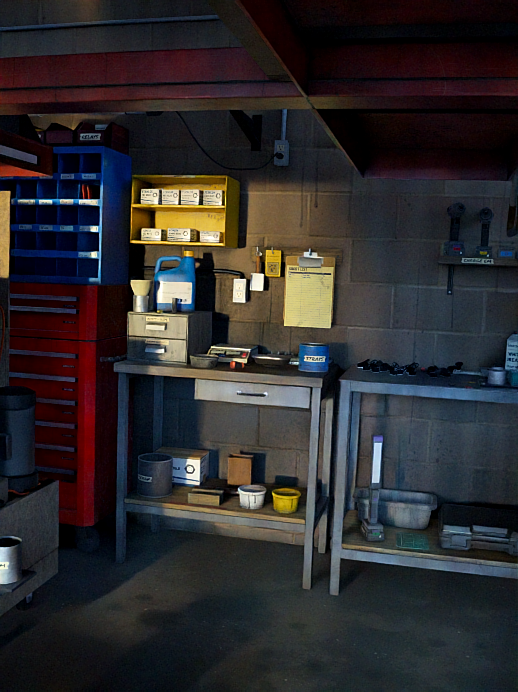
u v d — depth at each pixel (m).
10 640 2.506
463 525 2.958
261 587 3.047
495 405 3.276
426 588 3.094
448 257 3.034
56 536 2.757
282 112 3.361
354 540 3.026
